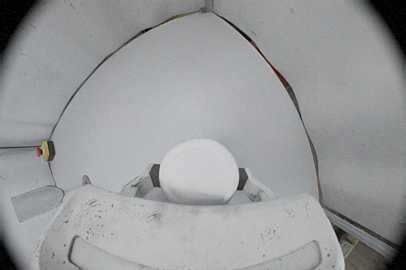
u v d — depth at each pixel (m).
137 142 0.216
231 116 0.214
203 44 0.206
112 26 0.125
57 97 0.157
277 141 0.216
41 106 0.114
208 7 0.177
